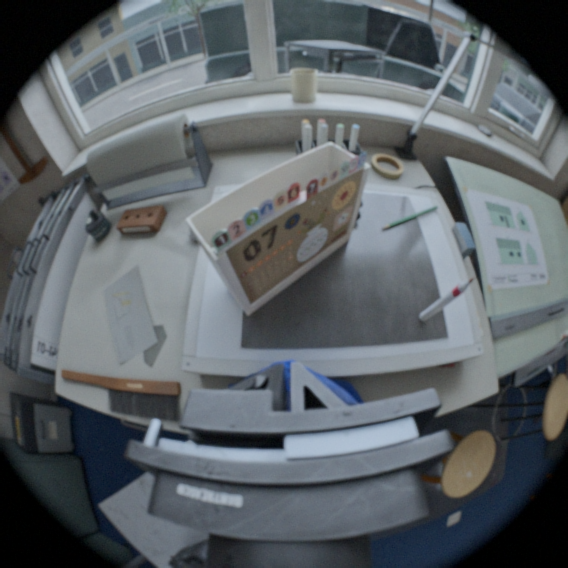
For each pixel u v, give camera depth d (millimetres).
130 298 423
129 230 486
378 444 54
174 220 504
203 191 539
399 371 316
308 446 58
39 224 504
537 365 415
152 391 336
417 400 62
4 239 688
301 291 345
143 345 381
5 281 724
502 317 437
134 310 411
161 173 486
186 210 514
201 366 306
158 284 434
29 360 318
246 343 316
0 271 670
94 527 510
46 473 454
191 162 473
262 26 343
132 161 437
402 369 290
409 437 53
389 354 301
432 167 659
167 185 560
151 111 554
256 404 70
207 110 535
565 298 422
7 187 416
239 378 355
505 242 471
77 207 542
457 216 882
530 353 408
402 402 63
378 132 567
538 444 678
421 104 544
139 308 411
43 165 438
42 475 410
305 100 507
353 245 374
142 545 175
